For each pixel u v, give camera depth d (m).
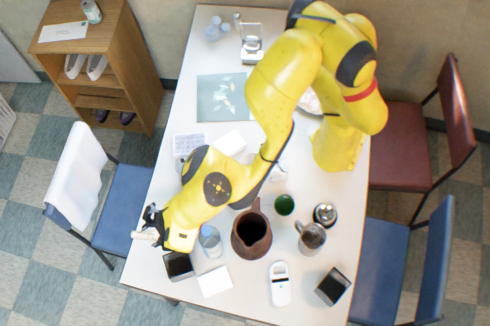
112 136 2.471
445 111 1.038
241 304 1.146
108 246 1.708
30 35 2.425
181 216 0.881
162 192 1.406
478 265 1.225
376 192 1.644
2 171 2.743
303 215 1.152
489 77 1.056
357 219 1.059
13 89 2.997
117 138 2.450
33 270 2.361
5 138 2.822
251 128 1.339
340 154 1.068
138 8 1.867
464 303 1.212
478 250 1.247
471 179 1.368
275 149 0.778
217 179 0.801
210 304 1.190
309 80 0.659
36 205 2.523
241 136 1.346
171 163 1.431
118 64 1.836
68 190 1.540
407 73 1.377
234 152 1.321
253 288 1.147
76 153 1.531
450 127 1.000
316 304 1.035
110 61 1.779
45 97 2.828
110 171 2.387
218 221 1.278
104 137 2.493
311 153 1.206
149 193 1.426
